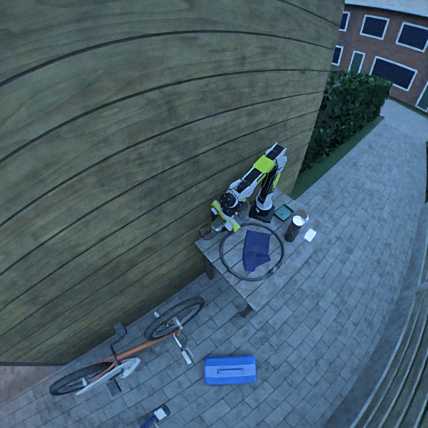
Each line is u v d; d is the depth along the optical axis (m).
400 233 1.668
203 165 0.732
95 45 0.253
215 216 0.905
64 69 0.246
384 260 1.481
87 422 0.723
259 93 0.654
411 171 2.508
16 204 0.325
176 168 0.650
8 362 0.528
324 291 1.366
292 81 0.719
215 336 1.204
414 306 0.923
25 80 0.206
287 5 0.412
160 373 1.025
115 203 0.562
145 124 0.465
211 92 0.526
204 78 0.476
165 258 0.983
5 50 0.149
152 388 0.951
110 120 0.392
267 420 0.801
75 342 0.879
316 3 0.451
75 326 0.787
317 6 0.465
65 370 0.943
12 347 0.513
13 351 0.527
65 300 0.635
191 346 1.158
